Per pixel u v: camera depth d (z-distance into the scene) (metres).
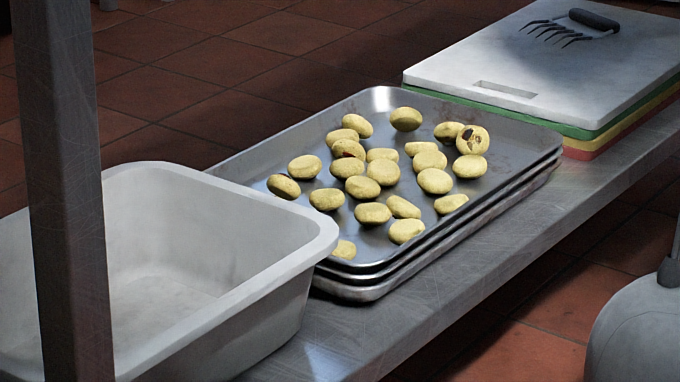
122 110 2.564
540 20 2.193
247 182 1.756
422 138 1.881
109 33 2.928
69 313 1.071
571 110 1.897
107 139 2.445
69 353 1.088
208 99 2.612
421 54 2.831
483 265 1.635
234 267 1.547
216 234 1.553
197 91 2.649
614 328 1.604
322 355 1.460
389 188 1.744
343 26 2.979
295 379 1.420
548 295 1.976
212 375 1.367
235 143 2.435
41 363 1.435
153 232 1.598
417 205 1.702
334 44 2.880
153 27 2.964
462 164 1.761
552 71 2.026
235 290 1.337
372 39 2.908
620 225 2.173
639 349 1.561
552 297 1.971
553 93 1.951
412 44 2.883
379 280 1.541
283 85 2.677
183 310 1.531
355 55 2.824
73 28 0.991
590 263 2.059
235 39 2.905
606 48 2.113
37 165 1.032
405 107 1.874
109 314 1.103
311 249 1.412
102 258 1.079
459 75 2.009
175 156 2.386
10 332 1.469
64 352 1.091
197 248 1.574
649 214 2.204
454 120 1.916
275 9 3.075
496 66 2.042
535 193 1.806
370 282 1.534
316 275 1.549
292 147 1.836
